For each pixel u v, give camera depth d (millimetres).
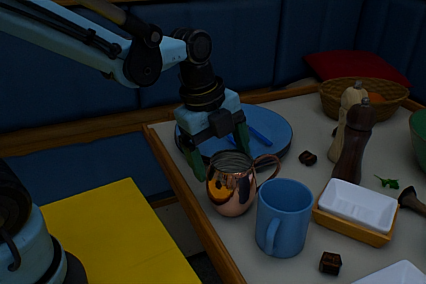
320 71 1567
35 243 396
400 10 1593
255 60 1627
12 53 1195
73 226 625
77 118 1420
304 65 1763
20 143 1420
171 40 455
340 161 694
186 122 518
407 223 623
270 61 1661
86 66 1318
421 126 788
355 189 630
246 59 1606
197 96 505
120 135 1393
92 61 387
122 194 700
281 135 805
